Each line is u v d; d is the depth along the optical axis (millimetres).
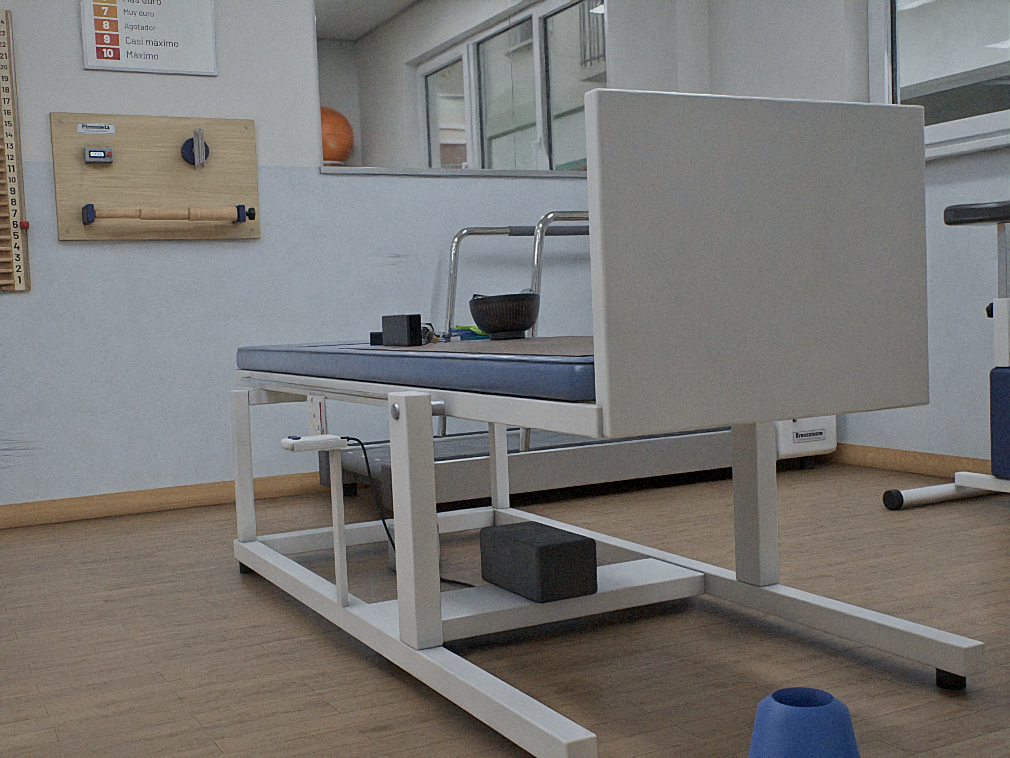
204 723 1922
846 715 418
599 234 1573
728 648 2209
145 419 4075
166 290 4090
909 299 1830
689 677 2049
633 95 1583
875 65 4350
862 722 1802
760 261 1693
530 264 4747
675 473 4117
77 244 3951
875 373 1803
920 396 1849
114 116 3966
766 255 1697
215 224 4135
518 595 2375
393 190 4463
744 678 2032
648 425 1614
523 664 2163
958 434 4045
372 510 3923
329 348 2702
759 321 1696
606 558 2848
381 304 4459
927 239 4107
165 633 2487
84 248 3961
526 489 3843
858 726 1786
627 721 1847
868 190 1783
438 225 4554
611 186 1572
